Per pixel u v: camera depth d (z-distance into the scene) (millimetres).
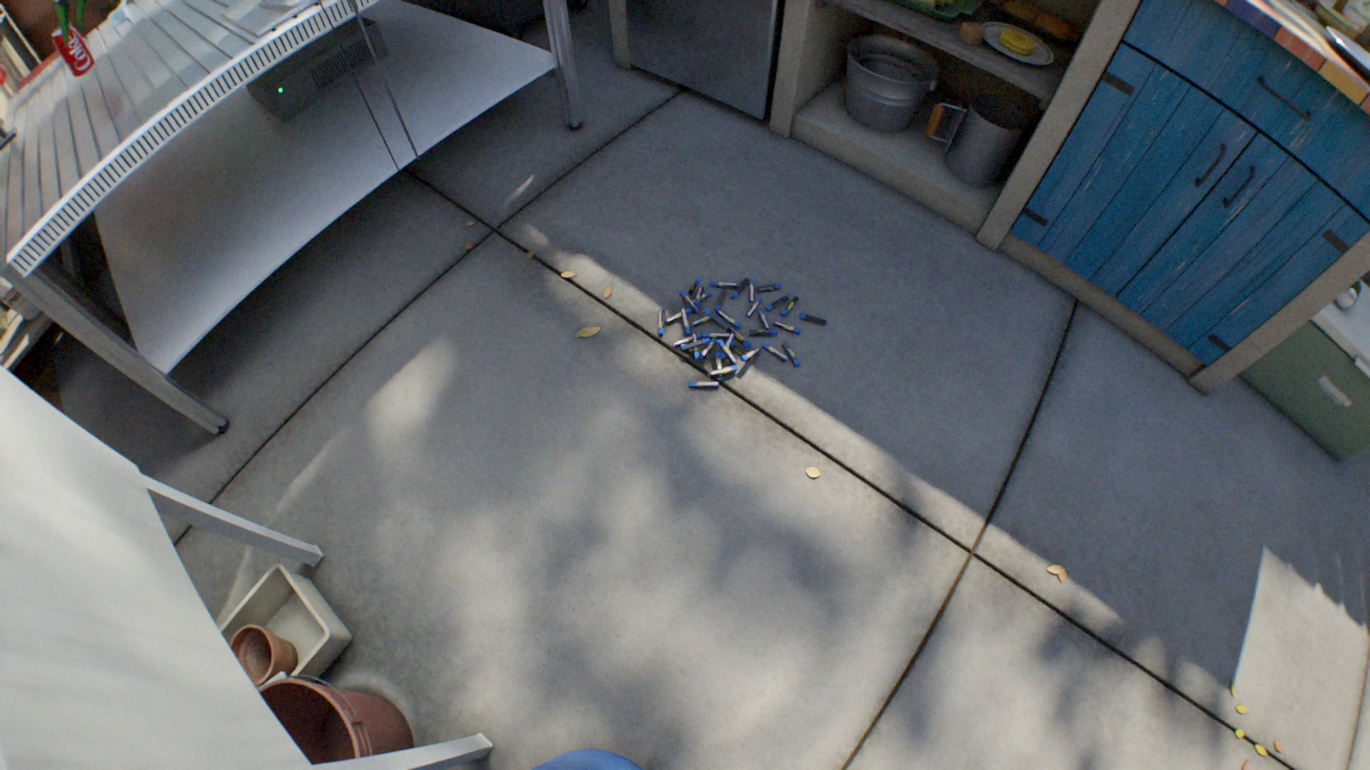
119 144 614
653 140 1617
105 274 1382
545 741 851
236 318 1285
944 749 843
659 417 1172
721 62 1532
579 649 937
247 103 1441
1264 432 1156
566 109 1580
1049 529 1049
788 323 1294
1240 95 719
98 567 328
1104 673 890
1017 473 1113
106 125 652
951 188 1422
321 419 1146
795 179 1541
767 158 1584
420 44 1545
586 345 1256
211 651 410
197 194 1219
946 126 1569
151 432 1104
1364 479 1064
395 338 1258
